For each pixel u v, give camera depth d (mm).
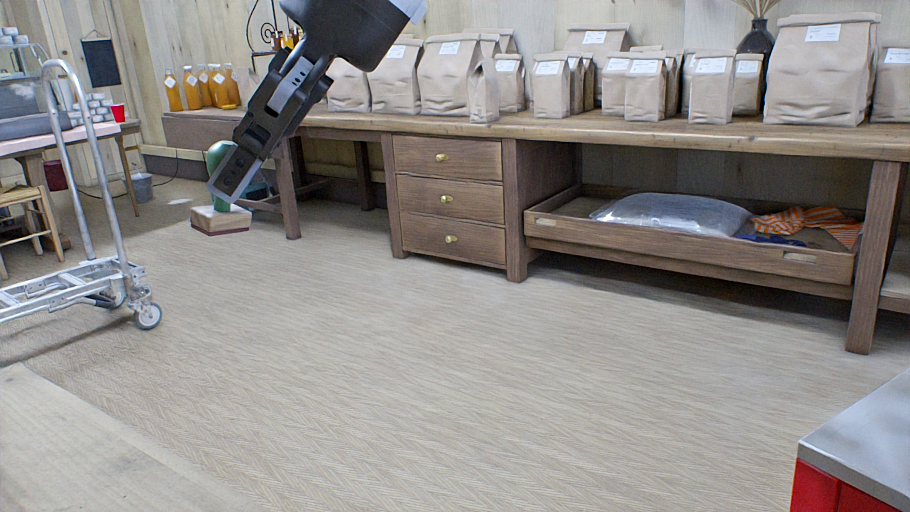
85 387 2546
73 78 2618
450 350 2625
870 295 2303
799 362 2363
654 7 3162
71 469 552
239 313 3109
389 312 3004
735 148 2404
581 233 2949
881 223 2214
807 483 502
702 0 3027
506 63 3304
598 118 2979
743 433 2004
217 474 1991
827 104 2425
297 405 2322
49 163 6026
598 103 3268
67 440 593
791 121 2512
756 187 3143
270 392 2417
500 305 2993
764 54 2746
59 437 598
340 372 2520
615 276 3219
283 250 3939
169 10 5458
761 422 2049
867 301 2314
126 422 2295
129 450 572
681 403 2174
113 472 544
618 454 1951
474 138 3101
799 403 2130
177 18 5427
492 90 3061
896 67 2358
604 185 3435
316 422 2214
